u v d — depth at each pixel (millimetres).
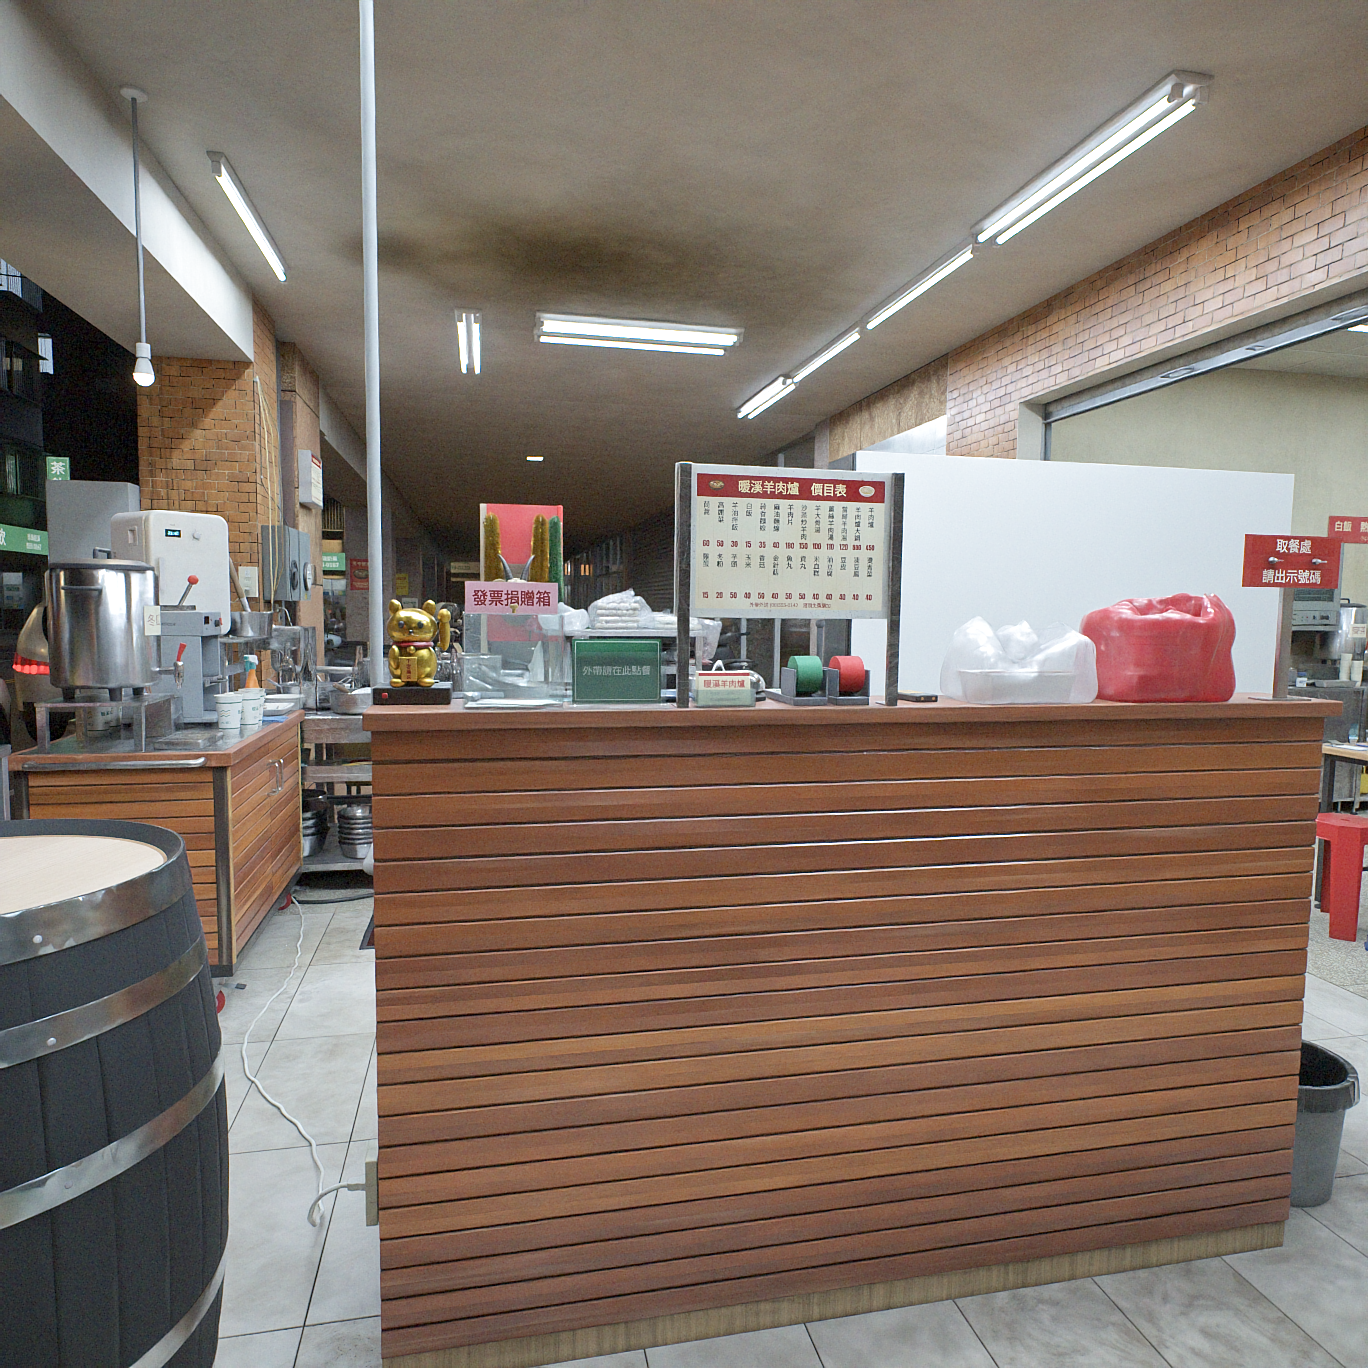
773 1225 1677
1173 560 2507
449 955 1513
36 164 2796
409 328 5693
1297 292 3470
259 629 4432
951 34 2723
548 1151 1575
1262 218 3622
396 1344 1547
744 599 1552
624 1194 1611
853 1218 1711
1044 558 2420
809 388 7106
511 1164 1567
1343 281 3298
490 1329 1580
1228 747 1798
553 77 2971
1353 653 6346
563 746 1521
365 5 1548
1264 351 3812
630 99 3094
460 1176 1546
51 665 2796
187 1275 1278
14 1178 1067
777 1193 1674
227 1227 1442
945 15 2637
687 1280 1651
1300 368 6352
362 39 1553
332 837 4601
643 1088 1603
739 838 1600
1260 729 1810
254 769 3203
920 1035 1714
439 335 5833
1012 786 1705
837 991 1665
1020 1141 1774
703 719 1536
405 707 1493
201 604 4194
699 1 2589
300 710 3967
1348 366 6285
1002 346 5436
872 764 1641
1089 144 3306
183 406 5008
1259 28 2677
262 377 5269
